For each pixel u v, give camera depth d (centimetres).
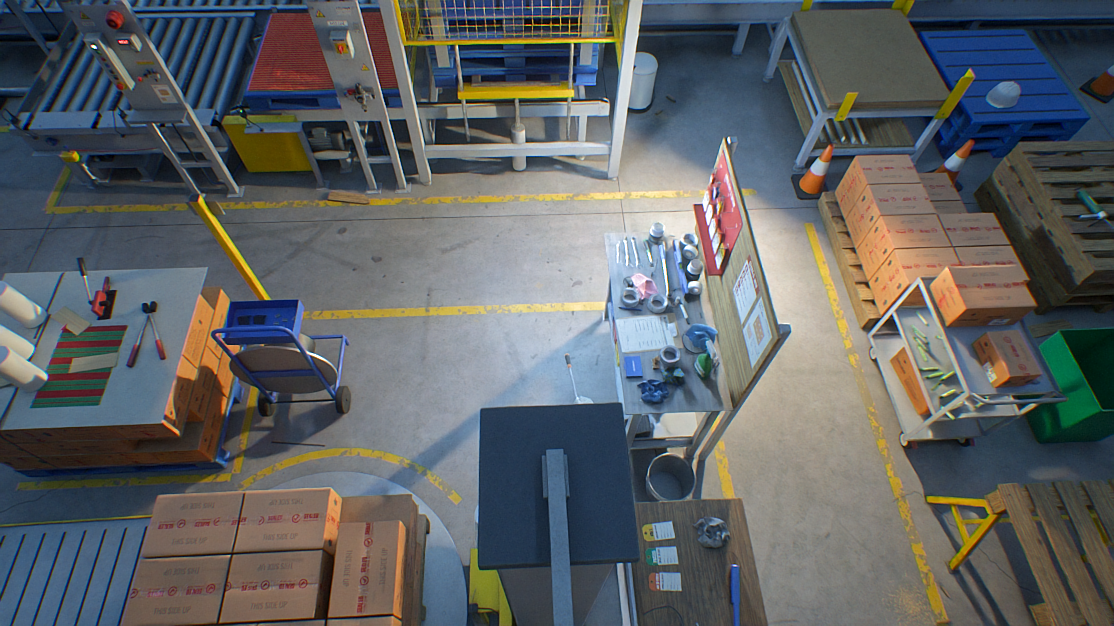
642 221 501.1
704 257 338.8
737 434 408.5
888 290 430.2
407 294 460.7
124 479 385.9
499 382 424.9
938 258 418.7
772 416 415.5
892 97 478.8
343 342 424.0
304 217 496.9
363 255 478.5
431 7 406.4
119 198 503.7
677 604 277.3
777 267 479.6
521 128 482.2
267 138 480.5
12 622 341.5
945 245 424.3
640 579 282.4
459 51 438.6
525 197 512.0
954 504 364.6
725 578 283.3
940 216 437.8
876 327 420.4
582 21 420.3
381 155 533.9
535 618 249.6
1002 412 367.1
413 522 325.2
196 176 517.6
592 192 516.3
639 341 345.1
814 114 531.2
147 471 387.3
